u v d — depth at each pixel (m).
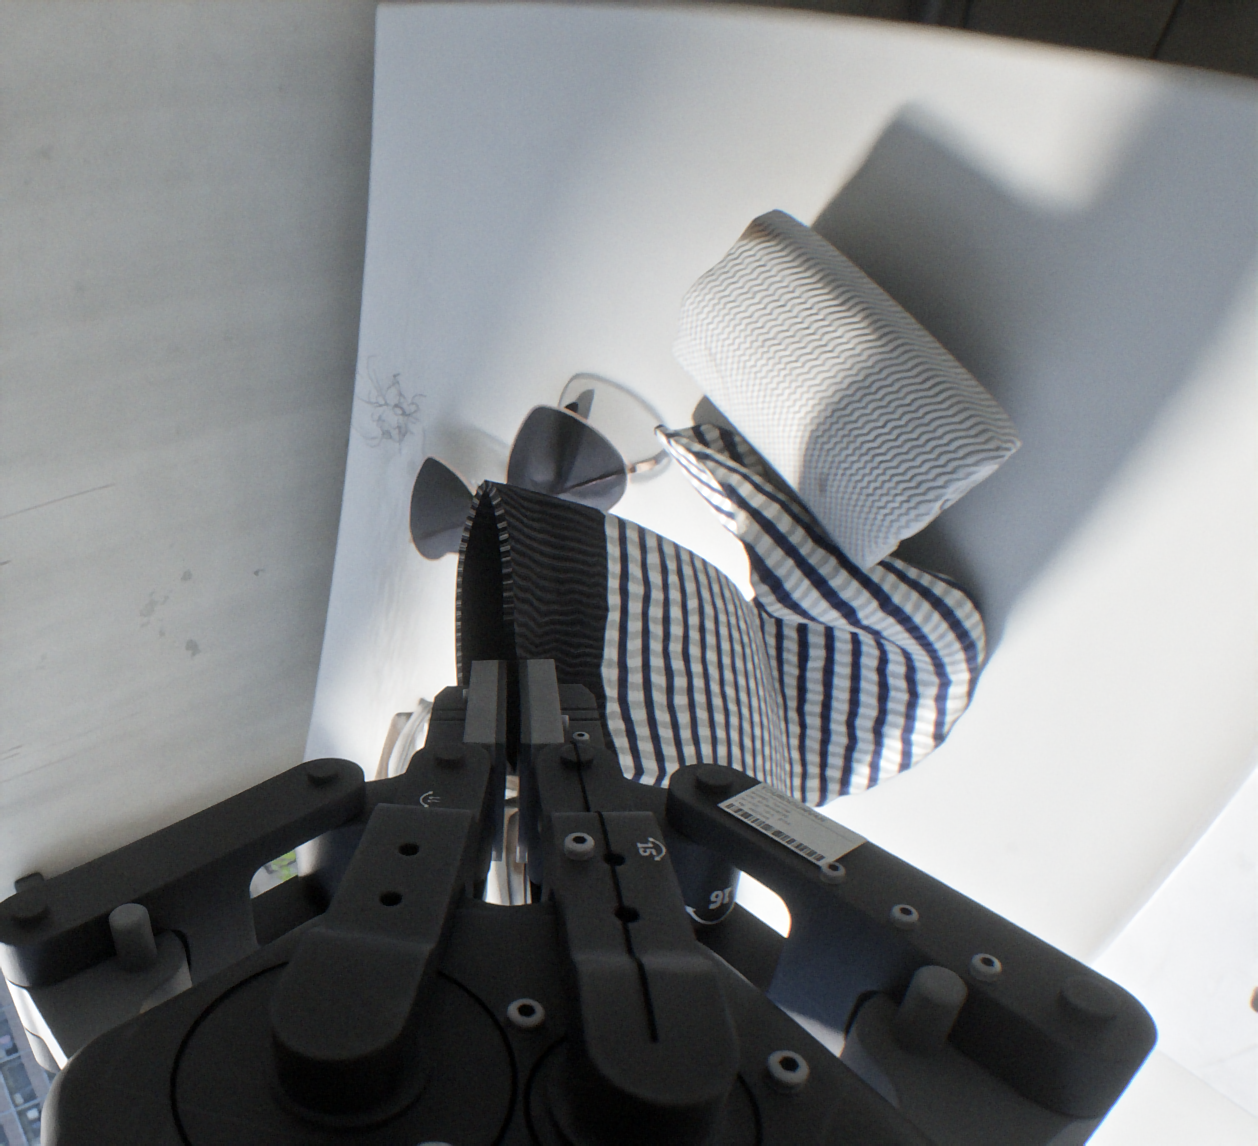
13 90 0.303
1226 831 0.077
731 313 0.144
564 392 0.257
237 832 0.101
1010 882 0.137
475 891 0.103
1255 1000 0.070
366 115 0.360
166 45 0.307
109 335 0.408
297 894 0.115
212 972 0.102
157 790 0.713
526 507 0.139
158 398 0.446
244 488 0.517
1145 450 0.085
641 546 0.153
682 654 0.154
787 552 0.158
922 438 0.112
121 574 0.528
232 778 0.749
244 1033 0.070
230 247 0.394
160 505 0.501
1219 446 0.071
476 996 0.064
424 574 0.387
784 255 0.129
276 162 0.366
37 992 0.092
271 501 0.533
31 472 0.450
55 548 0.494
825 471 0.137
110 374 0.425
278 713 0.707
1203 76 0.052
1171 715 0.091
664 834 0.080
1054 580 0.113
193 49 0.312
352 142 0.369
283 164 0.368
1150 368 0.079
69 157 0.333
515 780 0.335
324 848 0.106
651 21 0.154
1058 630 0.114
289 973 0.065
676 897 0.059
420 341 0.322
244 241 0.394
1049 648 0.118
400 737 0.421
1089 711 0.110
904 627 0.143
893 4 0.368
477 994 0.065
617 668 0.146
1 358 0.396
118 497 0.485
